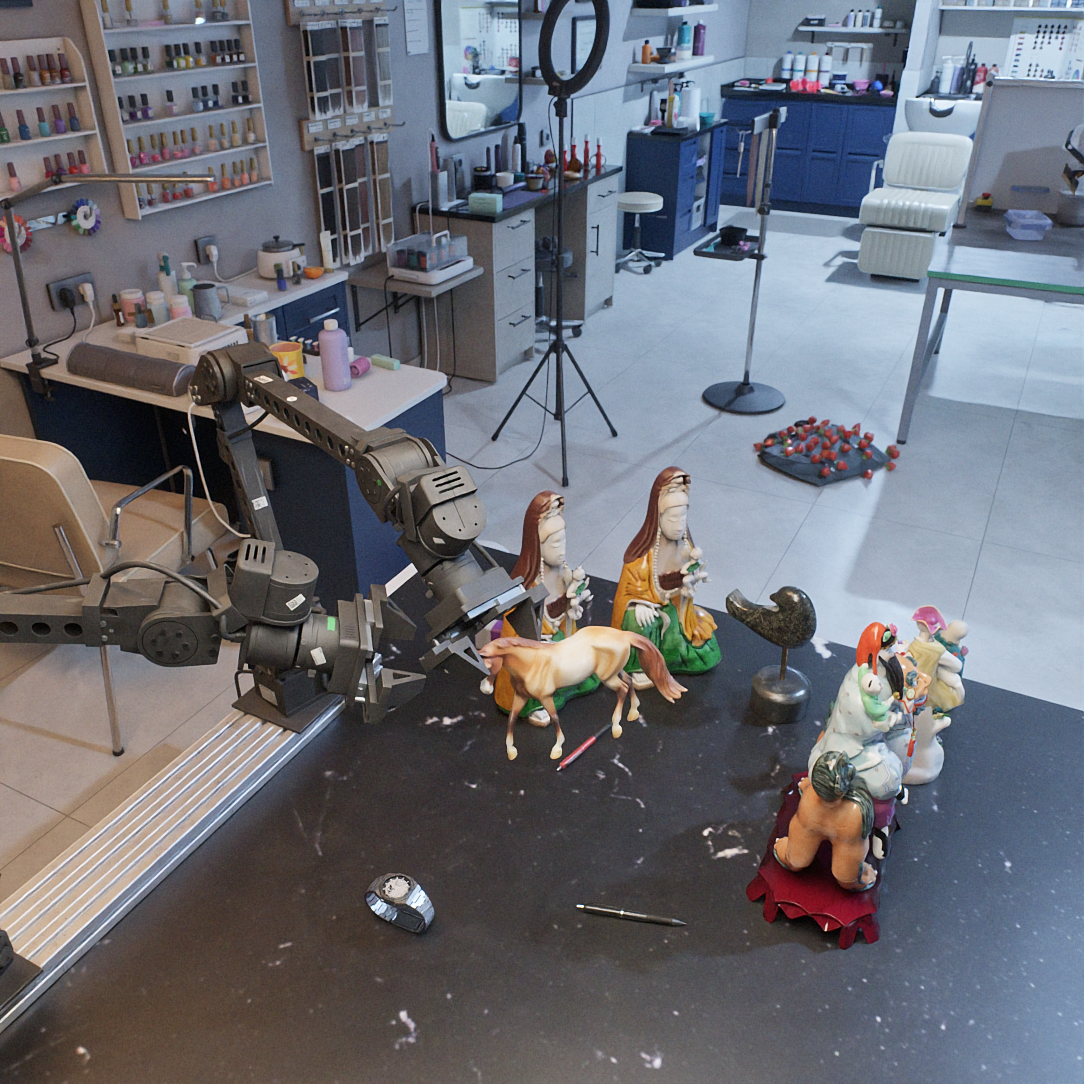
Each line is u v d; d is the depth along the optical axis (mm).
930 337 4701
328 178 3919
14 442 2203
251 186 3536
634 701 1107
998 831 1388
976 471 3957
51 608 892
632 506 3701
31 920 1211
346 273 3704
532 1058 1101
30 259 2916
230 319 3229
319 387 2700
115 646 2942
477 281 4546
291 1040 1119
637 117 6540
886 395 4651
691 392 4683
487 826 1395
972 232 4333
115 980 1185
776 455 3968
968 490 3815
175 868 1331
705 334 5413
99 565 2346
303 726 1509
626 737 1556
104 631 902
